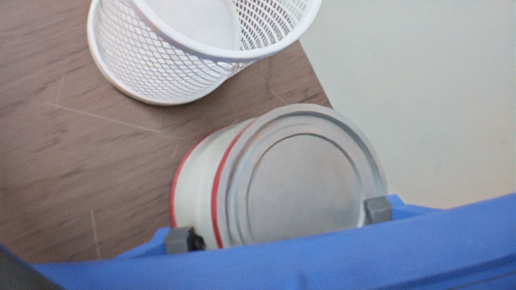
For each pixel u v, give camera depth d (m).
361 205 0.181
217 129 0.227
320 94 0.271
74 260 0.171
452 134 0.258
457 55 0.240
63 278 0.109
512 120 0.224
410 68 0.270
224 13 0.254
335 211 0.174
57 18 0.207
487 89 0.231
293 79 0.265
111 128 0.201
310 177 0.175
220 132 0.202
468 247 0.104
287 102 0.257
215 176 0.160
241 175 0.159
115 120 0.204
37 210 0.171
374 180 0.189
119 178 0.195
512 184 0.234
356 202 0.181
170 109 0.220
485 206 0.127
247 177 0.159
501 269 0.095
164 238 0.157
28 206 0.170
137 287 0.103
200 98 0.231
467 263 0.097
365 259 0.107
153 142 0.209
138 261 0.119
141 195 0.197
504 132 0.229
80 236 0.176
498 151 0.236
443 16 0.240
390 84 0.287
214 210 0.149
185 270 0.112
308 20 0.164
